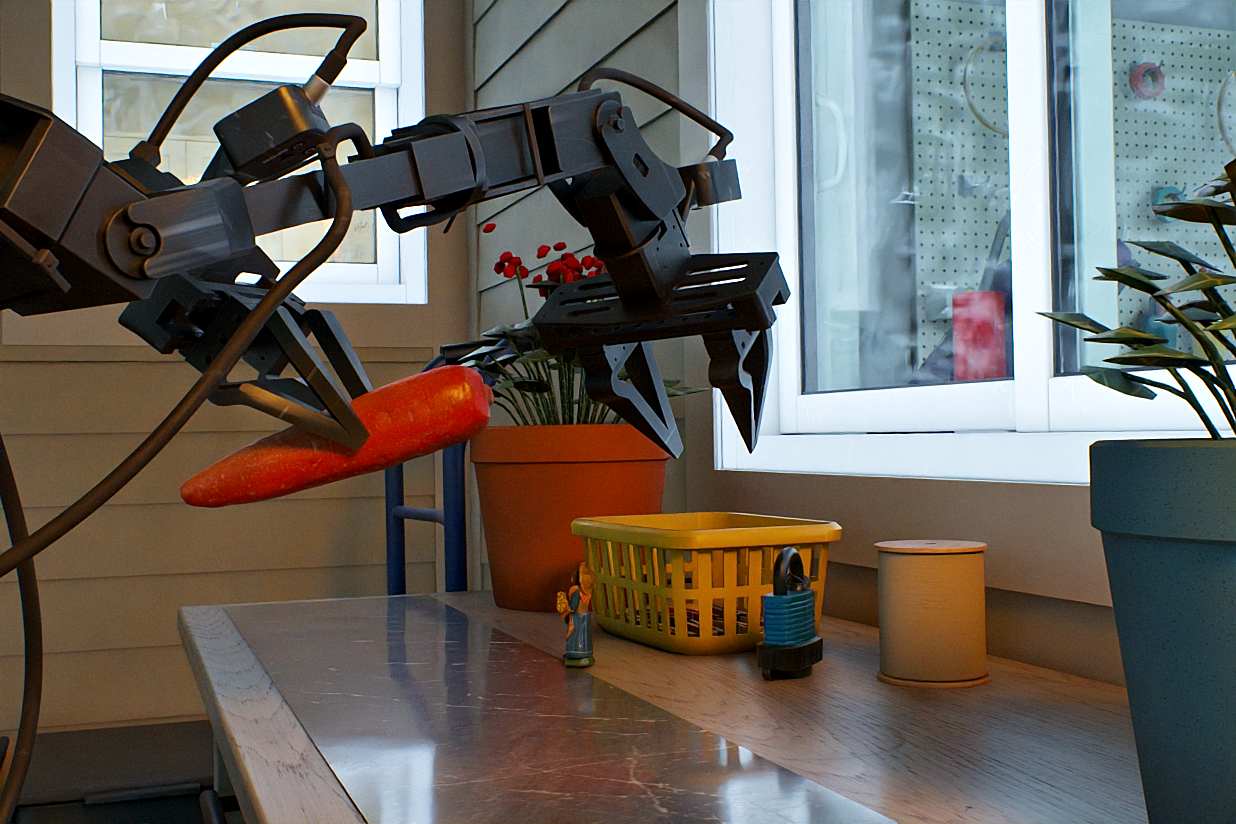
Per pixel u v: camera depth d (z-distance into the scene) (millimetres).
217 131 677
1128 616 502
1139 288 529
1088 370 586
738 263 777
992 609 997
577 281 842
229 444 2302
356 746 709
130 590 2244
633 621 1048
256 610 1286
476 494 2394
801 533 996
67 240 475
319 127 681
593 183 768
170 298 626
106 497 522
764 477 1333
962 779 626
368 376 2383
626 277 777
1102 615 887
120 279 490
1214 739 466
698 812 575
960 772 639
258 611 1278
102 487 521
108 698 2226
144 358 2256
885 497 1124
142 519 2253
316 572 2346
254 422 2313
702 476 1474
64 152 471
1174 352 454
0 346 2185
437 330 2420
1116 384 574
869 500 1148
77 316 2223
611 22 1737
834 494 1204
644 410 833
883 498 1127
